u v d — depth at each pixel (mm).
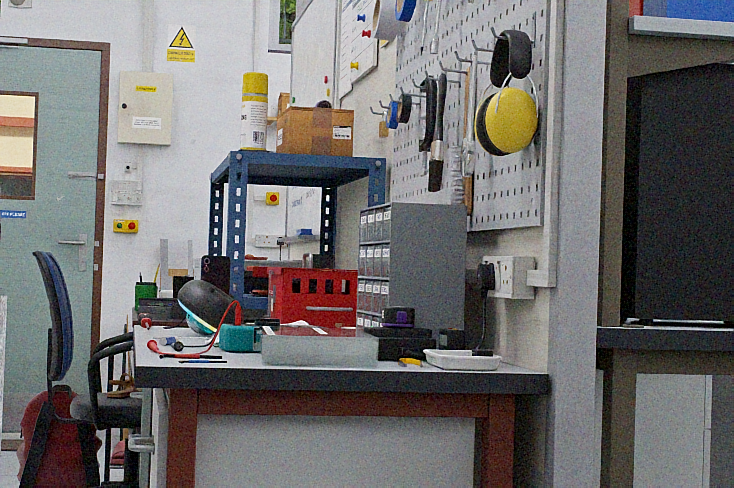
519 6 2085
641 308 2022
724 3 2015
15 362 6830
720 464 5318
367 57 3467
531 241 2041
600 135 1903
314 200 4399
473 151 2195
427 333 2109
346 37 3878
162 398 2092
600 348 2021
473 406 1920
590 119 1900
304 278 2736
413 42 2880
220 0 7043
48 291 4478
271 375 1832
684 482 2779
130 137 6853
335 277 2748
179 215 6991
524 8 2057
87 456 5085
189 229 7000
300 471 1910
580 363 1893
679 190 2036
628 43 1977
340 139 3193
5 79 6836
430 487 1945
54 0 6884
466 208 2205
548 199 1907
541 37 2027
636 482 2759
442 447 1949
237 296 3101
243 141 3218
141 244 6953
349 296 2753
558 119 1905
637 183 2027
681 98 2038
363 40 3539
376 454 1931
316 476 1914
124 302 6934
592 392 1896
